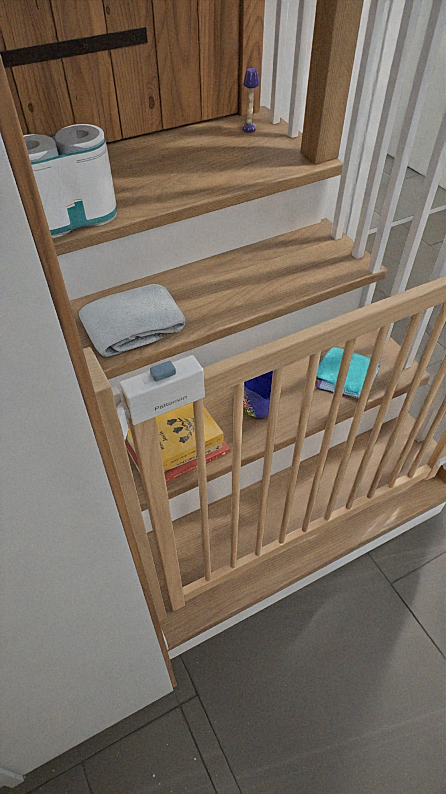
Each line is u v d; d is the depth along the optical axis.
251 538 1.412
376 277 1.525
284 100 1.804
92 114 1.517
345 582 1.532
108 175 1.262
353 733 1.297
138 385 0.681
